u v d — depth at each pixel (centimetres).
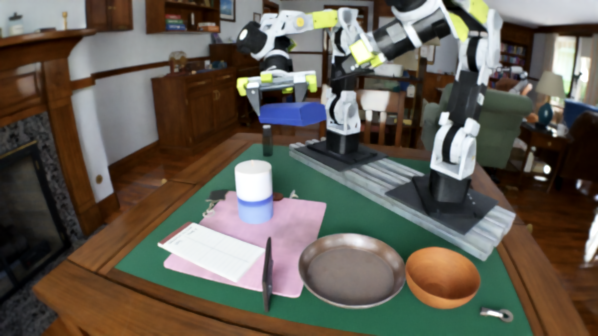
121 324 34.6
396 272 45.8
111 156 244.1
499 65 384.2
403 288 43.9
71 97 148.0
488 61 48.3
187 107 284.4
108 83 226.5
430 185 64.8
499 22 45.4
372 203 69.2
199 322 37.0
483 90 50.5
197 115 306.4
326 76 699.9
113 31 214.7
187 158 299.0
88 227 167.2
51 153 137.9
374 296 41.8
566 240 164.6
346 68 43.4
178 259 48.6
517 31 620.3
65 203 151.3
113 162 247.6
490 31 44.5
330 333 36.4
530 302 37.7
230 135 373.9
